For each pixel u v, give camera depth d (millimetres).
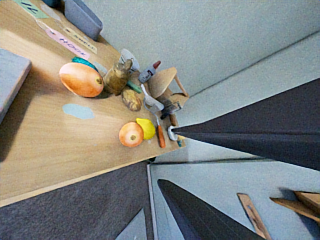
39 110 137
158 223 879
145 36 433
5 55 120
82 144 164
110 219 652
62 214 493
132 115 321
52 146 132
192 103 1052
